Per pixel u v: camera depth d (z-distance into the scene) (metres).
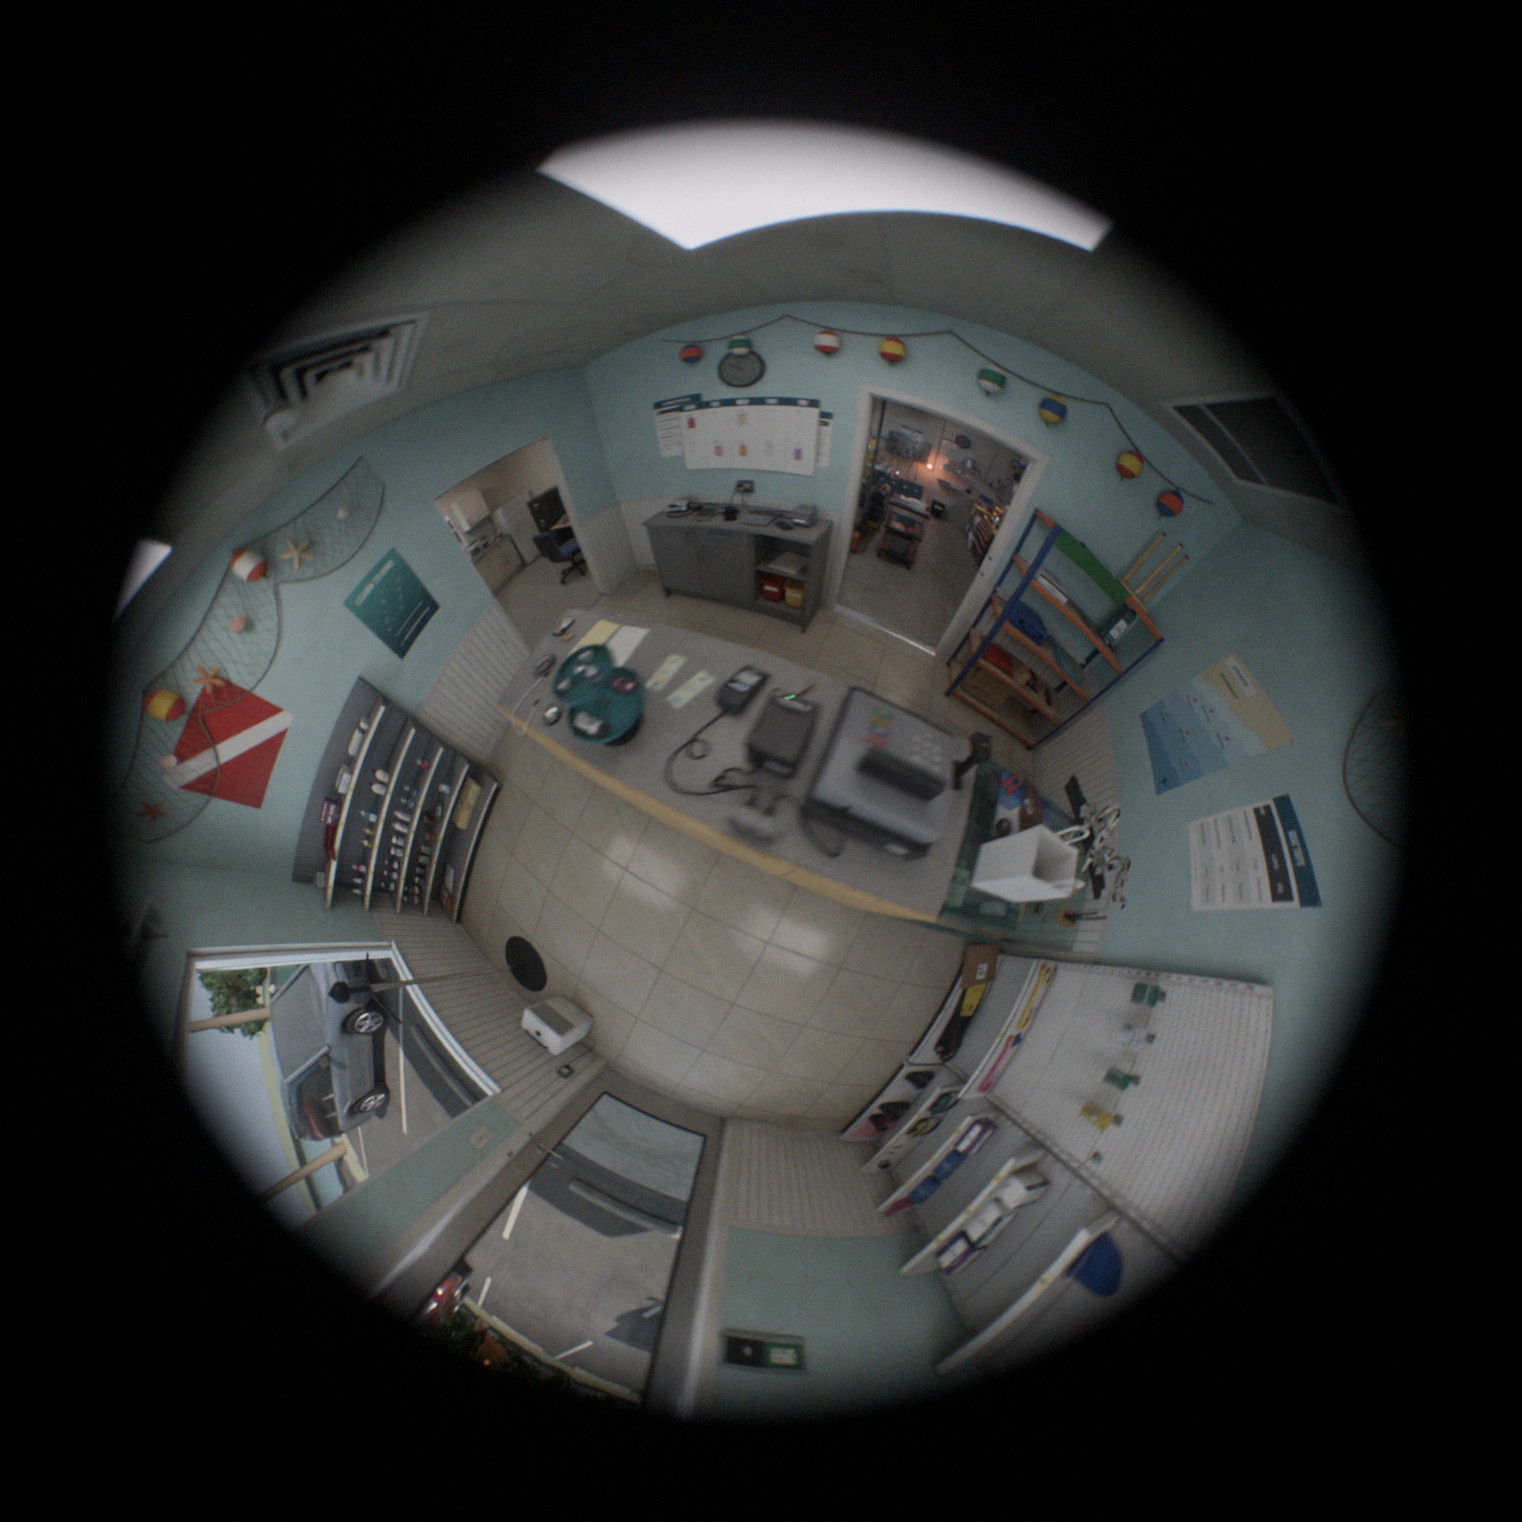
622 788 0.926
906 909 0.763
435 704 1.204
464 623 1.185
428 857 1.206
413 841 1.134
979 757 0.730
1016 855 0.592
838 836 0.840
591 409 0.687
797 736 0.792
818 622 2.338
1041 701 1.535
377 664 0.572
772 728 0.800
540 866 1.702
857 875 0.802
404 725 0.918
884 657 2.219
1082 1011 0.383
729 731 0.949
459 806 1.565
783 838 0.842
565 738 0.955
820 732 0.945
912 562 2.561
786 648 2.237
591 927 1.582
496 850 1.722
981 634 1.722
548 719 0.946
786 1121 1.005
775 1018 1.397
